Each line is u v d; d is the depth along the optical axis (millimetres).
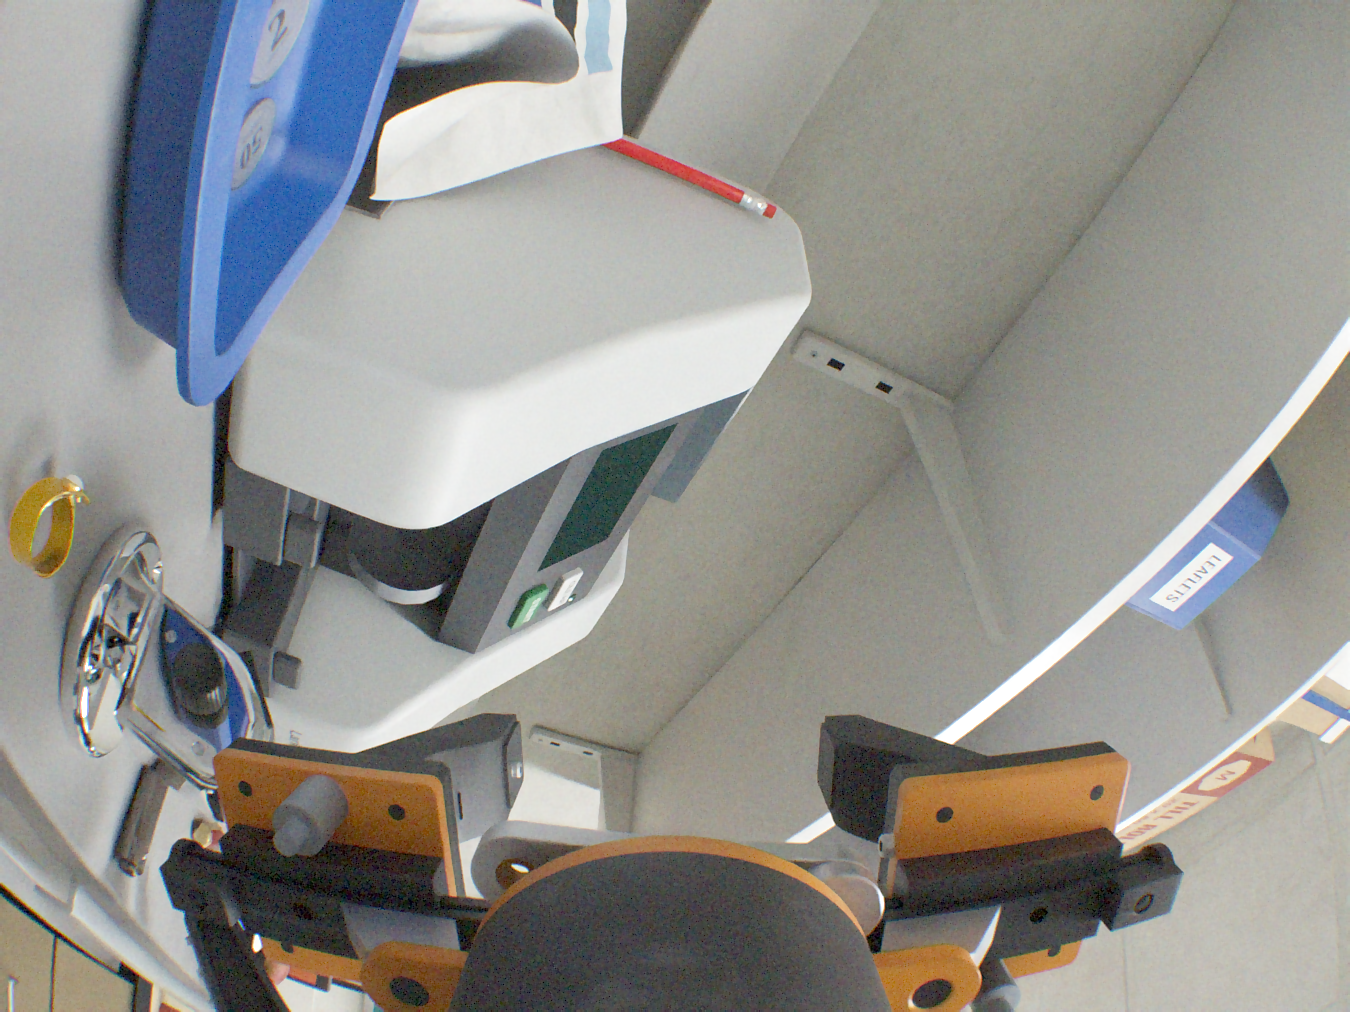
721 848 95
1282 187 376
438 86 263
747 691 938
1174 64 479
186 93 97
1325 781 1058
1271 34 369
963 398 722
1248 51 402
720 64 499
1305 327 352
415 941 103
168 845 301
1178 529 437
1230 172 432
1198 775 682
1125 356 523
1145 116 521
